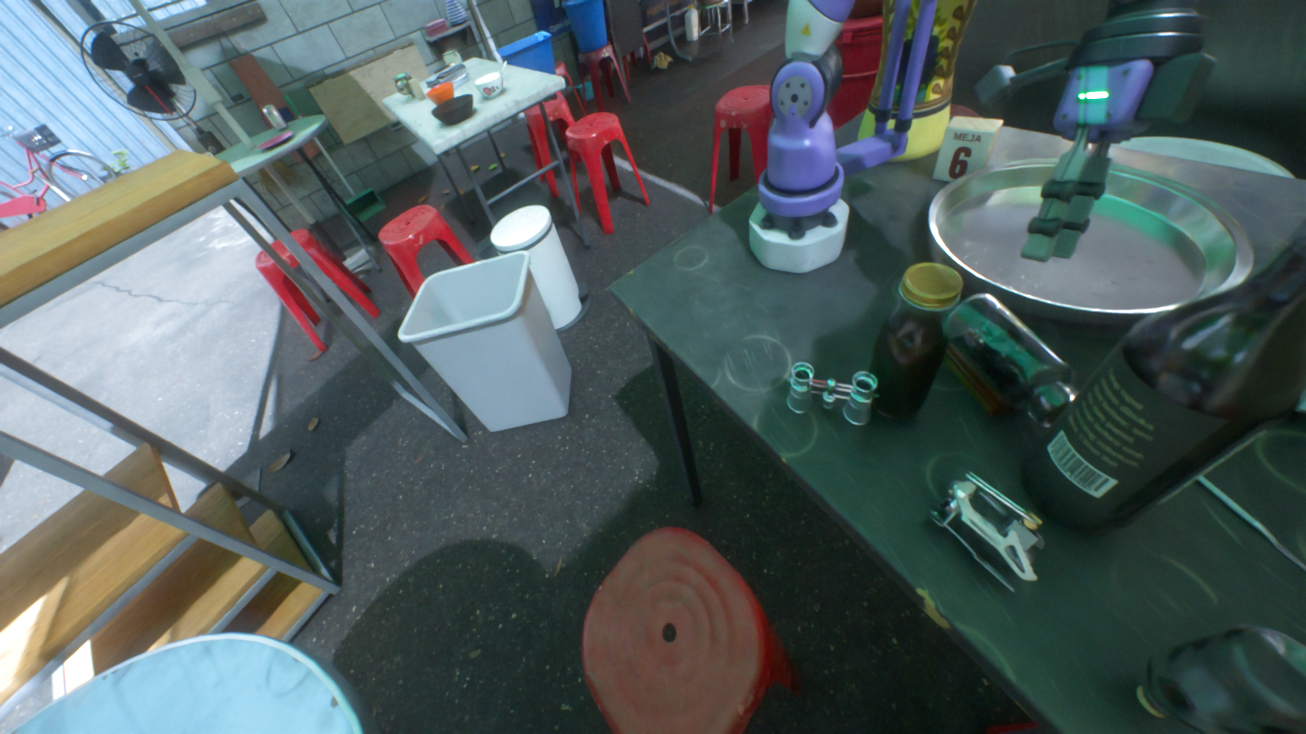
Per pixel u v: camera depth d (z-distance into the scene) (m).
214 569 1.118
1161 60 0.279
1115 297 0.457
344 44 3.046
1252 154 0.968
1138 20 0.279
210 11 2.612
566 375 1.566
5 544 1.782
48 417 2.409
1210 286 0.430
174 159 1.004
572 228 2.400
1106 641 0.291
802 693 0.880
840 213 0.595
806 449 0.432
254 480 1.671
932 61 0.633
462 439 1.528
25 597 0.910
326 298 2.496
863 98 1.602
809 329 0.533
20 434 2.358
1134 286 0.460
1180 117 0.284
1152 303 0.442
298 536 1.414
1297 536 0.303
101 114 6.157
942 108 0.677
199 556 1.158
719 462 1.260
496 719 0.976
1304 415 0.349
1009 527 0.320
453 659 1.081
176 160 0.988
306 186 3.271
